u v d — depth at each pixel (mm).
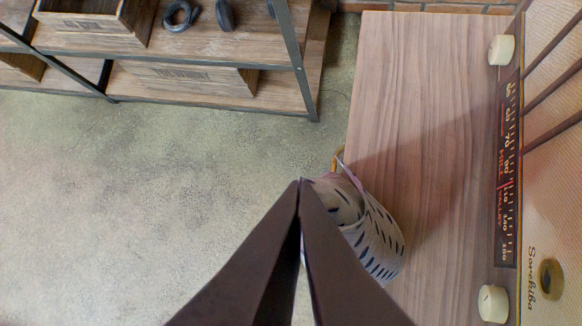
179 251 1272
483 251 430
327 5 1291
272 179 1284
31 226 1386
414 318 424
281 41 932
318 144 1289
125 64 1162
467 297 421
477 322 413
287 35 795
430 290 428
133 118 1433
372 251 194
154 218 1316
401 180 465
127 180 1370
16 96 1549
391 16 524
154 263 1275
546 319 279
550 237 286
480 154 458
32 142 1479
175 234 1289
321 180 138
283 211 86
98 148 1424
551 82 314
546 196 300
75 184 1401
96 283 1290
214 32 971
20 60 1342
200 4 1000
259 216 1258
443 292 426
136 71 1203
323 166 1267
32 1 1100
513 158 374
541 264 287
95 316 1261
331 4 1285
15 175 1453
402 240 286
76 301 1285
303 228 80
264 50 934
